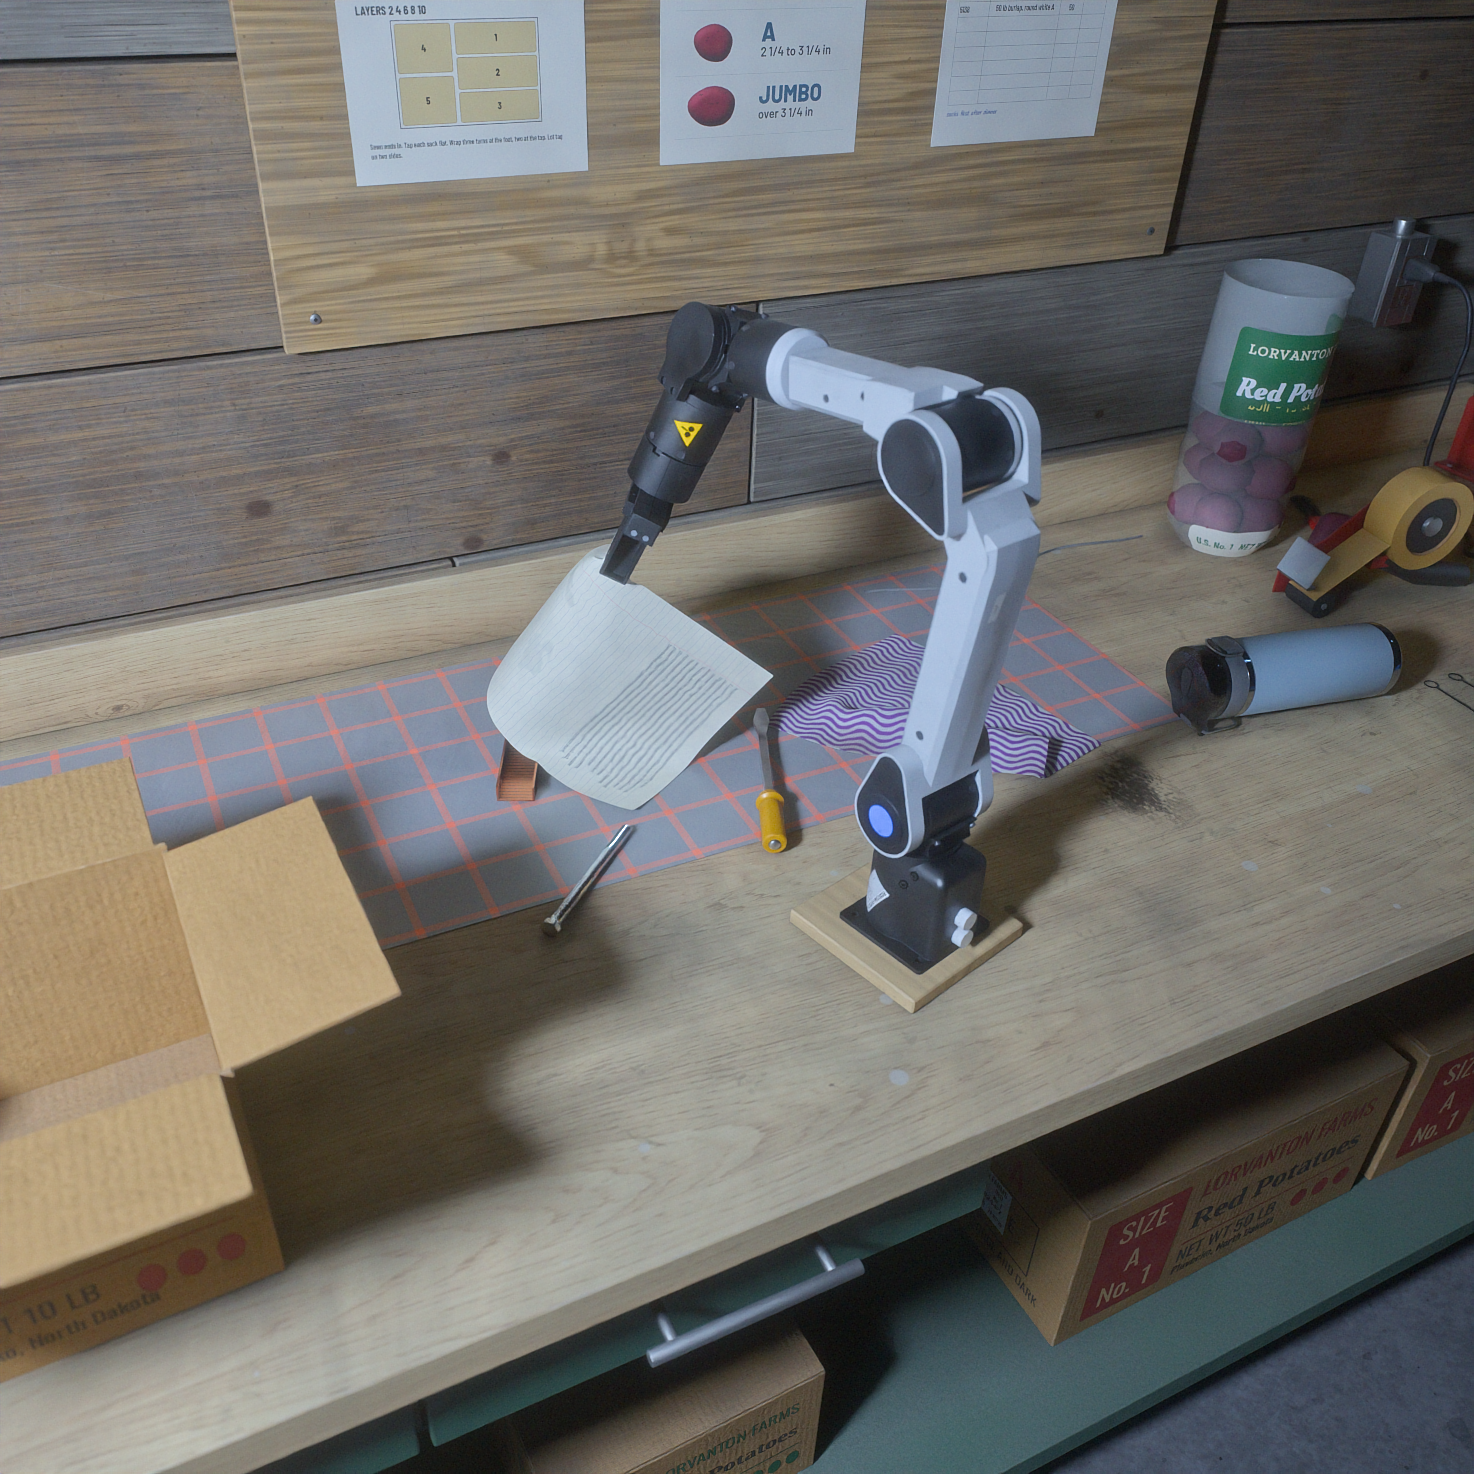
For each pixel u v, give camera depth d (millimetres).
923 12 1315
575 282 1302
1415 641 1543
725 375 1014
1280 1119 1542
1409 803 1283
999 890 1158
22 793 914
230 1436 751
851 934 1084
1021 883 1166
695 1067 983
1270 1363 1740
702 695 1255
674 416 1049
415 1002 1026
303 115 1119
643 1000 1036
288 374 1244
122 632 1287
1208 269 1681
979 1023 1029
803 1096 964
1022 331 1601
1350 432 1937
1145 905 1148
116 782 929
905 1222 1048
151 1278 783
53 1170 665
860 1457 1454
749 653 1467
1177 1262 1609
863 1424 1484
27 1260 611
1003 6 1348
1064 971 1079
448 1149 915
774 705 1383
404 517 1372
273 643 1355
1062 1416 1500
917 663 1460
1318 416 1887
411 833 1192
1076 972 1078
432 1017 1014
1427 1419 1686
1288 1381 1721
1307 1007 1075
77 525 1231
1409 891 1176
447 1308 819
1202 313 1716
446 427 1341
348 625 1382
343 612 1372
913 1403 1506
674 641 1209
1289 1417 1682
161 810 1206
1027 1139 981
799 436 1538
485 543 1430
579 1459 1256
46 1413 758
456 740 1312
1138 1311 1609
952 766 990
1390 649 1386
